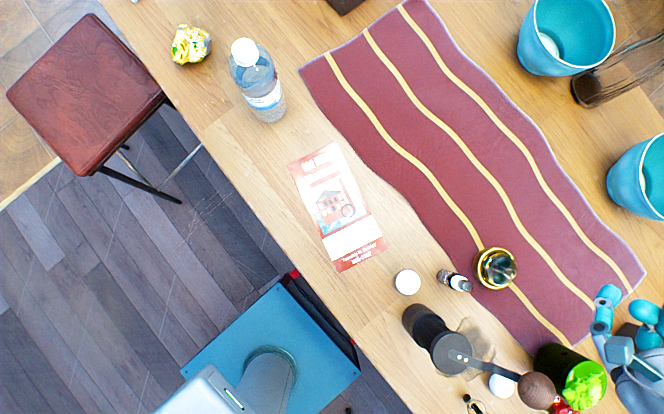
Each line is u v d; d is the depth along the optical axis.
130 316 1.429
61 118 0.828
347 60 0.603
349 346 1.371
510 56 0.625
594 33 0.564
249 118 0.590
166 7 0.594
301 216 0.584
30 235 1.425
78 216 1.444
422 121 0.604
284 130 0.592
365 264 0.584
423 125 0.604
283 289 1.179
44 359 1.394
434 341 0.418
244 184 0.582
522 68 0.625
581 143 0.622
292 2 0.608
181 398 0.564
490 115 0.612
